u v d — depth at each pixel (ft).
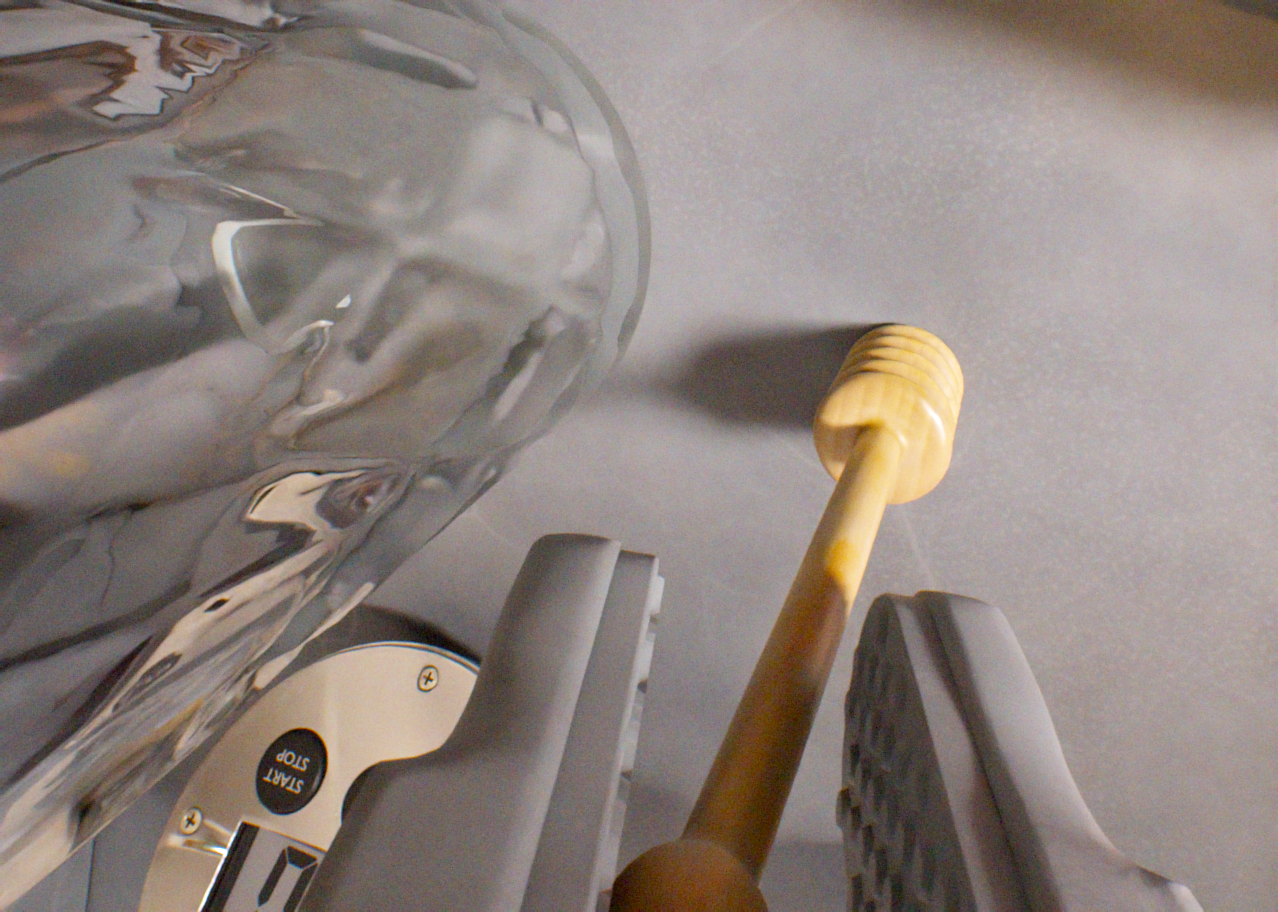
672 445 0.568
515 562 0.621
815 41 0.497
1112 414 0.484
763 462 0.551
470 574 0.635
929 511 0.525
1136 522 0.490
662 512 0.579
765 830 0.219
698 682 0.593
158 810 0.783
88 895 0.834
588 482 0.592
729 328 0.542
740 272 0.534
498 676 0.192
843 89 0.497
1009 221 0.483
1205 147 0.448
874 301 0.513
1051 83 0.464
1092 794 0.525
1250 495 0.470
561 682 0.190
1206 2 0.437
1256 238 0.448
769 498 0.554
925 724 0.198
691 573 0.580
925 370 0.463
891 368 0.450
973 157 0.482
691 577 0.581
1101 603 0.504
